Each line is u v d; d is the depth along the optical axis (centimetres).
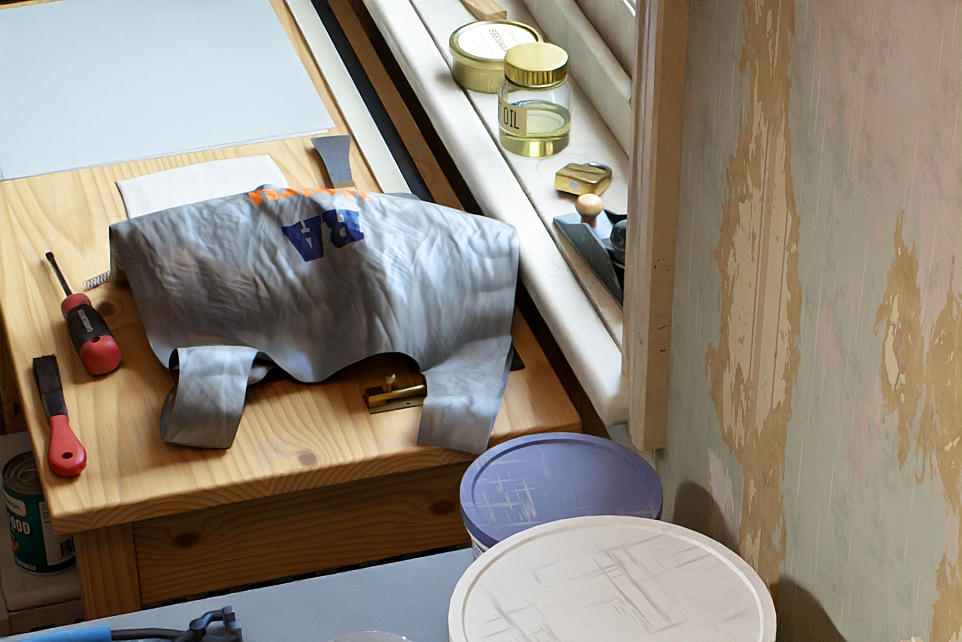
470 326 206.2
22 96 238.4
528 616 159.5
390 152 234.3
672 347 188.1
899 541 153.5
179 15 254.2
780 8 155.2
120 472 192.6
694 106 173.5
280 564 204.8
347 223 203.0
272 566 204.6
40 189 225.2
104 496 190.0
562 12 235.0
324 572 267.1
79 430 196.4
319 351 204.1
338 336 202.8
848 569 162.5
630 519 168.0
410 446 198.5
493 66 229.6
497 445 181.8
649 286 184.4
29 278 213.3
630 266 190.5
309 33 252.2
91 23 251.6
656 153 177.3
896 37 139.8
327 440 198.2
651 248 182.3
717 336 178.0
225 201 203.8
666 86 174.1
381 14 244.1
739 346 174.1
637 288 186.8
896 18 139.3
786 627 175.9
